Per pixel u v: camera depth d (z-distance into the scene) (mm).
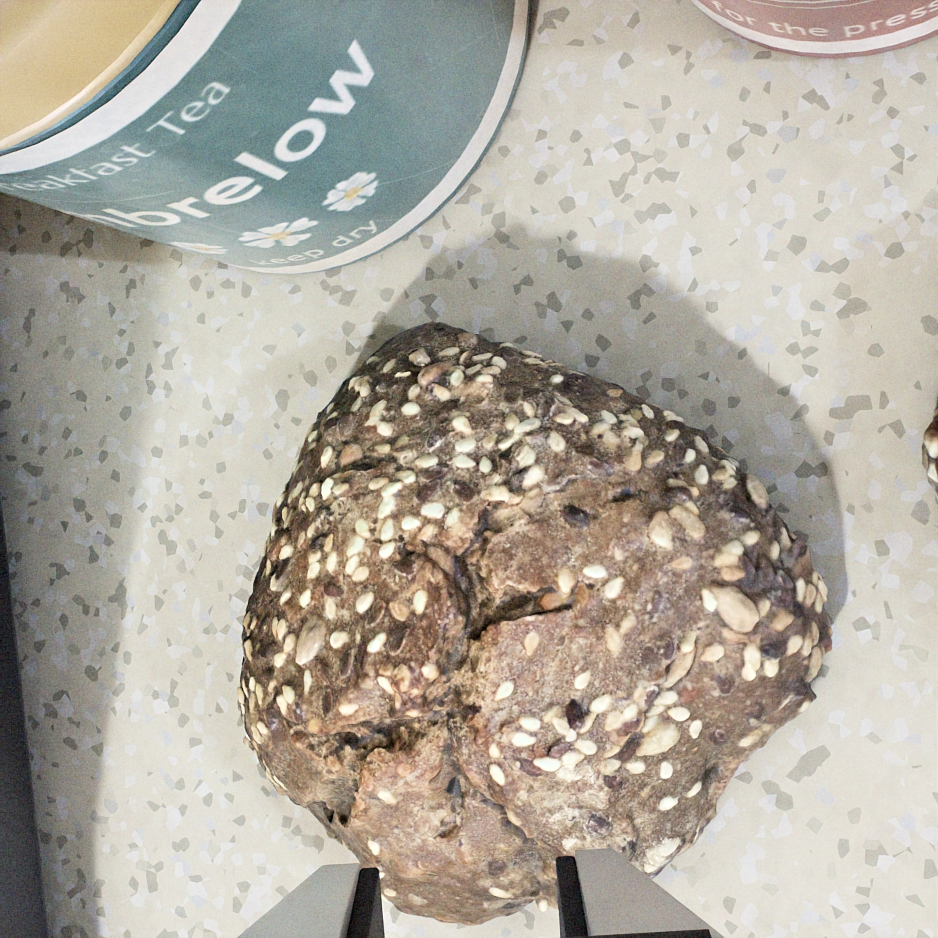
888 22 227
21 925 296
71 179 206
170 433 303
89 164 201
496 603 231
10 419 320
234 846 295
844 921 245
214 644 297
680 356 258
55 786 313
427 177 261
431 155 256
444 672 232
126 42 174
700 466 236
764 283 253
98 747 309
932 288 241
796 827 249
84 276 313
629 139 263
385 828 248
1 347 321
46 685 315
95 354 311
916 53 243
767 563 231
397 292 282
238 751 295
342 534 242
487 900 256
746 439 253
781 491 251
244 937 116
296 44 202
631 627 229
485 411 241
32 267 318
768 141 253
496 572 230
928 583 241
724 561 229
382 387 251
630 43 263
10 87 171
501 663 228
